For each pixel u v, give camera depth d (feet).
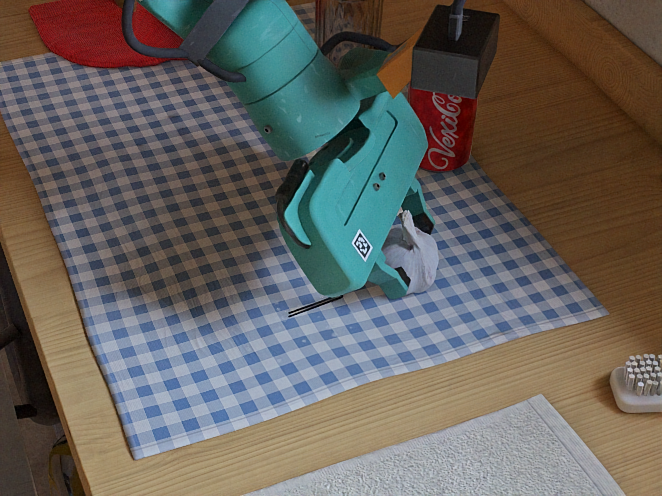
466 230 3.229
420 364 2.830
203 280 3.046
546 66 3.907
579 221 3.277
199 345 2.864
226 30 2.632
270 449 2.623
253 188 3.351
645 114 3.600
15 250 3.122
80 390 2.744
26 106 3.641
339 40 2.765
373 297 3.010
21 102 3.657
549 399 2.759
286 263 3.105
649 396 2.721
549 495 2.527
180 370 2.798
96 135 3.533
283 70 2.661
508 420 2.683
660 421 2.715
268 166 3.434
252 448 2.624
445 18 2.592
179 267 3.082
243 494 2.526
